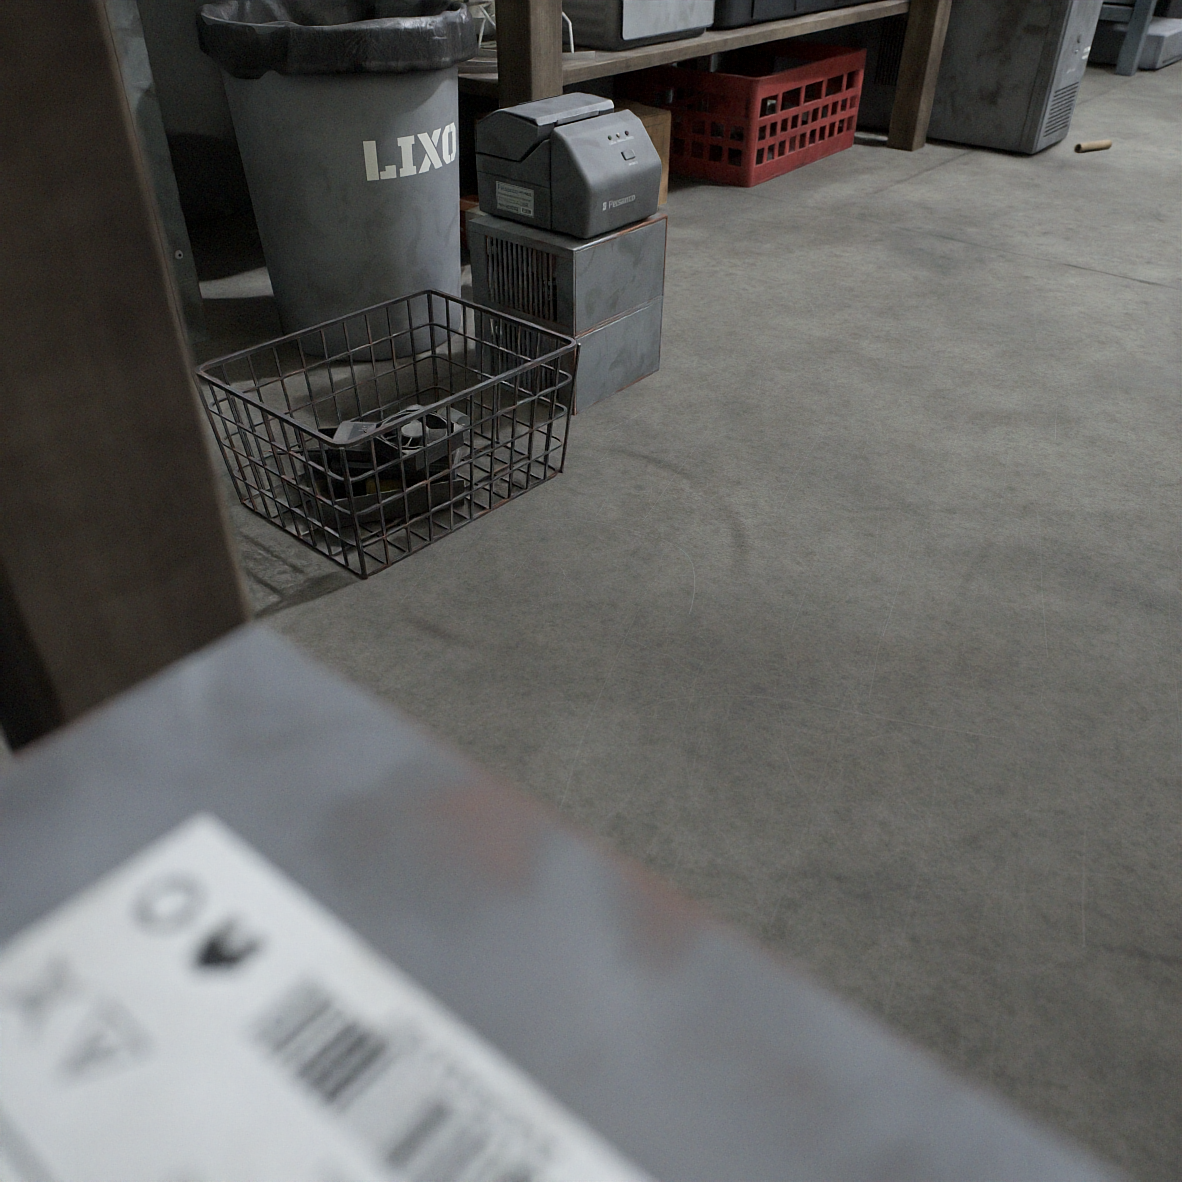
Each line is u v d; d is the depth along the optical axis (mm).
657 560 854
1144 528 902
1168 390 1130
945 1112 113
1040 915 576
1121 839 620
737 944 130
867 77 2072
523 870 139
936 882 593
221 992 124
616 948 129
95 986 124
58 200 194
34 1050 117
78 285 203
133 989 124
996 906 580
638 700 716
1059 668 748
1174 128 2168
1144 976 546
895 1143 110
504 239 1014
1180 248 1526
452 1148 109
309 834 143
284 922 132
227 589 262
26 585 220
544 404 1086
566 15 1404
